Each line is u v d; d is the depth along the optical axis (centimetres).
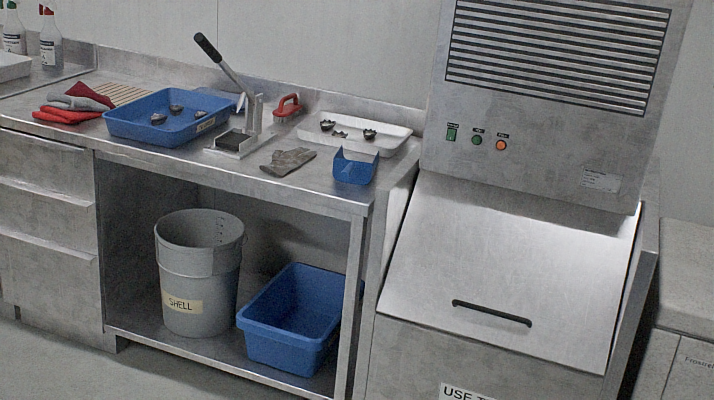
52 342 281.1
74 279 261.5
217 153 228.1
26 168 250.7
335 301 279.1
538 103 187.6
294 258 301.5
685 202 238.6
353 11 255.5
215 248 246.5
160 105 261.2
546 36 180.6
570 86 183.1
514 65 185.8
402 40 252.9
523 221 203.6
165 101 263.8
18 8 306.4
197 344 258.7
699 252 211.4
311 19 262.1
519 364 195.6
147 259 282.4
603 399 190.4
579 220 200.6
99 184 244.6
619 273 193.7
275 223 298.7
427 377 207.6
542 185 194.8
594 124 184.5
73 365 270.1
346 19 257.4
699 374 186.2
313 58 267.1
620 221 198.2
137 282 279.5
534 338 192.4
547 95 185.5
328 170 225.4
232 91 281.7
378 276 201.6
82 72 294.7
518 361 195.4
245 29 272.7
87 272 258.0
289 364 246.7
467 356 200.5
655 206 197.6
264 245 304.6
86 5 293.9
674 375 188.7
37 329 287.6
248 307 250.7
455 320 198.1
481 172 199.6
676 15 169.4
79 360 273.0
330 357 259.1
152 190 274.9
